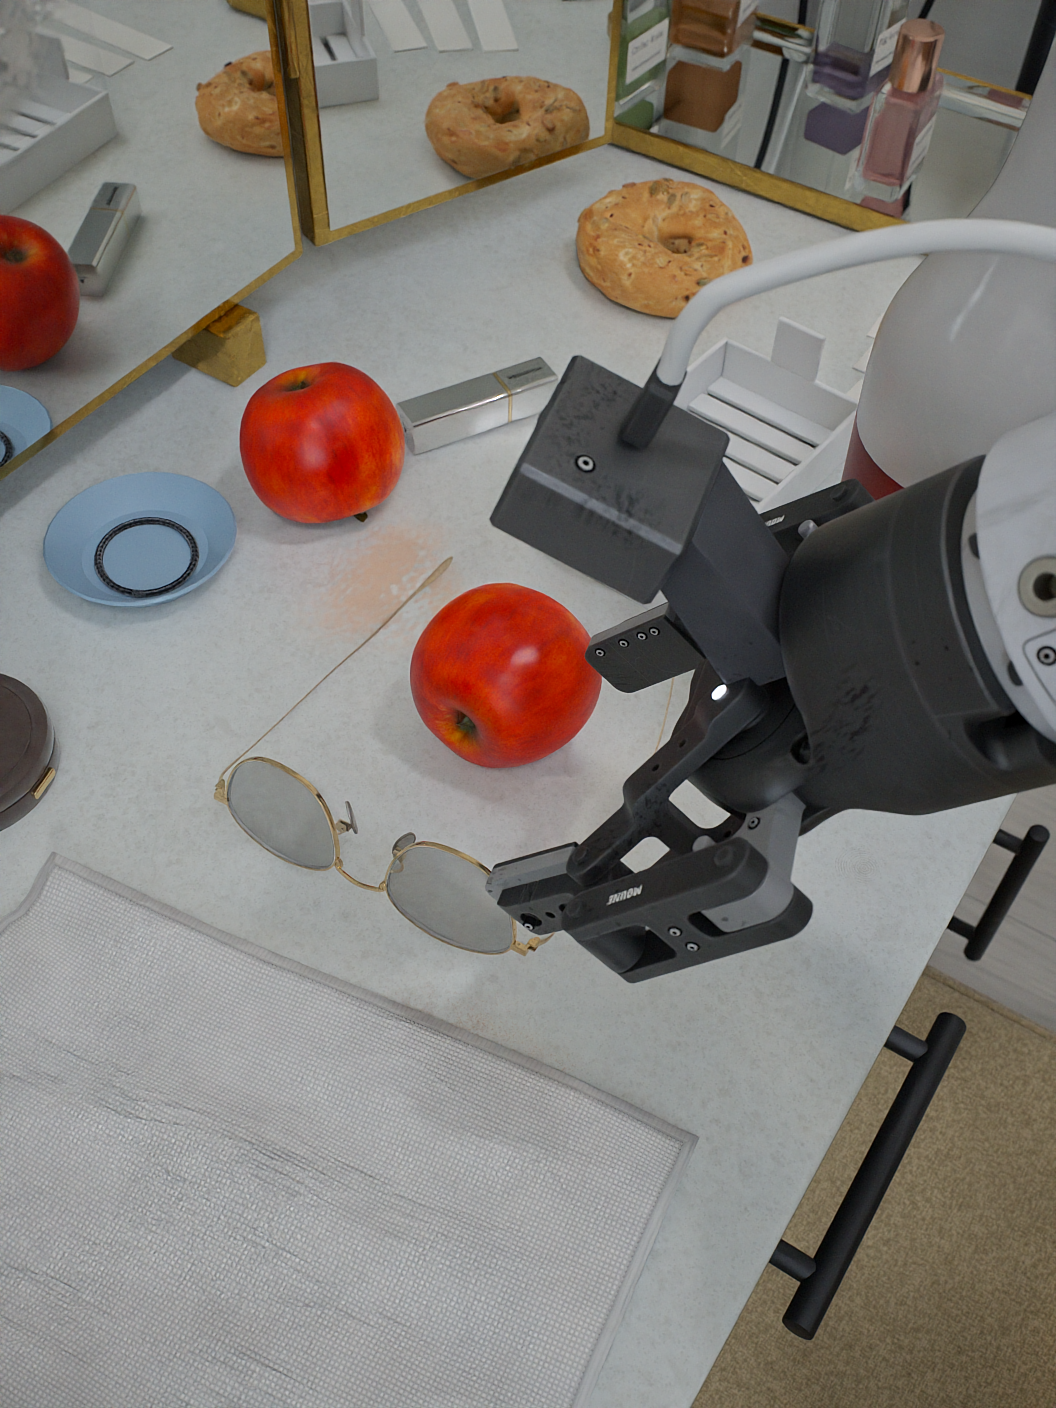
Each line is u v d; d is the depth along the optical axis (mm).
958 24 1168
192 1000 464
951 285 399
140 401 661
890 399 423
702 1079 454
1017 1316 674
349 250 741
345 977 475
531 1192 424
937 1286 686
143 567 587
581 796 524
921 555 292
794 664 314
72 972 470
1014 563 273
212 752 533
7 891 493
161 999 464
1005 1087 746
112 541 597
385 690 554
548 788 526
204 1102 441
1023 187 376
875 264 743
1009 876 817
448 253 741
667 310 699
